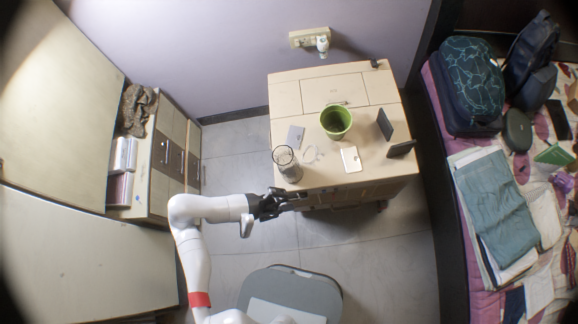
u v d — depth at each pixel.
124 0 0.786
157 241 1.310
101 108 0.996
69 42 0.766
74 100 0.824
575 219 0.810
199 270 0.548
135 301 1.000
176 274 1.416
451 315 1.054
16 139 0.532
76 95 0.835
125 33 0.946
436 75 1.087
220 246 1.540
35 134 0.619
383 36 1.169
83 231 0.804
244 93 1.536
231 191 1.640
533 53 0.785
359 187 1.078
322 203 1.330
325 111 0.993
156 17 0.915
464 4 0.851
